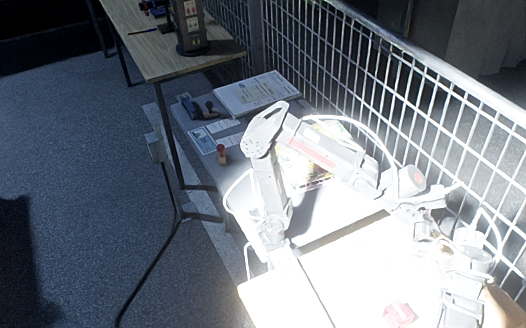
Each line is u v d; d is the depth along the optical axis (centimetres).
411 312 103.4
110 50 372.2
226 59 206.6
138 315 193.1
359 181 94.2
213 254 215.1
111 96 320.8
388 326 106.4
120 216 235.6
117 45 305.6
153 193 247.1
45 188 253.7
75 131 292.0
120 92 324.2
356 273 117.5
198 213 234.2
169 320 190.8
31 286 206.1
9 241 226.3
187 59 205.3
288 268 116.2
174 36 222.8
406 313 103.2
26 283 207.5
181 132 286.4
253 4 189.0
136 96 319.4
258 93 179.4
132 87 328.5
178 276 206.8
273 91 180.0
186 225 229.2
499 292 112.0
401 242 124.2
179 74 203.9
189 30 199.8
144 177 256.9
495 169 111.6
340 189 140.5
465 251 77.6
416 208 98.3
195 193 245.6
